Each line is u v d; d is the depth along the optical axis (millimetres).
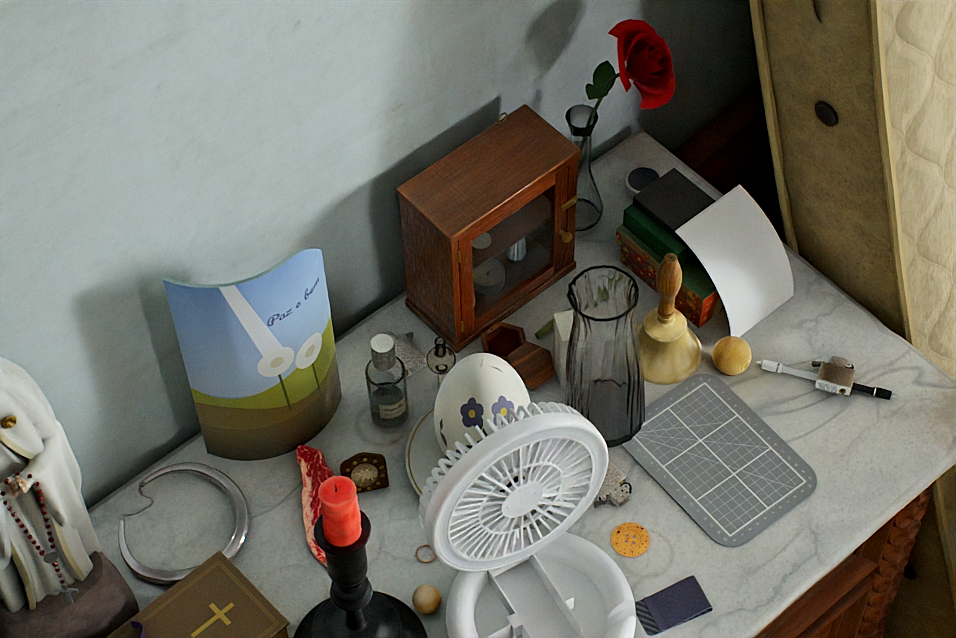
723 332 1947
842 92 1799
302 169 1752
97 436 1796
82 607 1674
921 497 1997
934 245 1904
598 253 2013
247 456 1855
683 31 2086
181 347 1718
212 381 1750
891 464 1847
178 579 1769
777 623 1941
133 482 1849
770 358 1926
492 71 1870
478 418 1740
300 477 1849
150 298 1715
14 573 1619
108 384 1755
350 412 1894
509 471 1595
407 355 1922
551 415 1585
